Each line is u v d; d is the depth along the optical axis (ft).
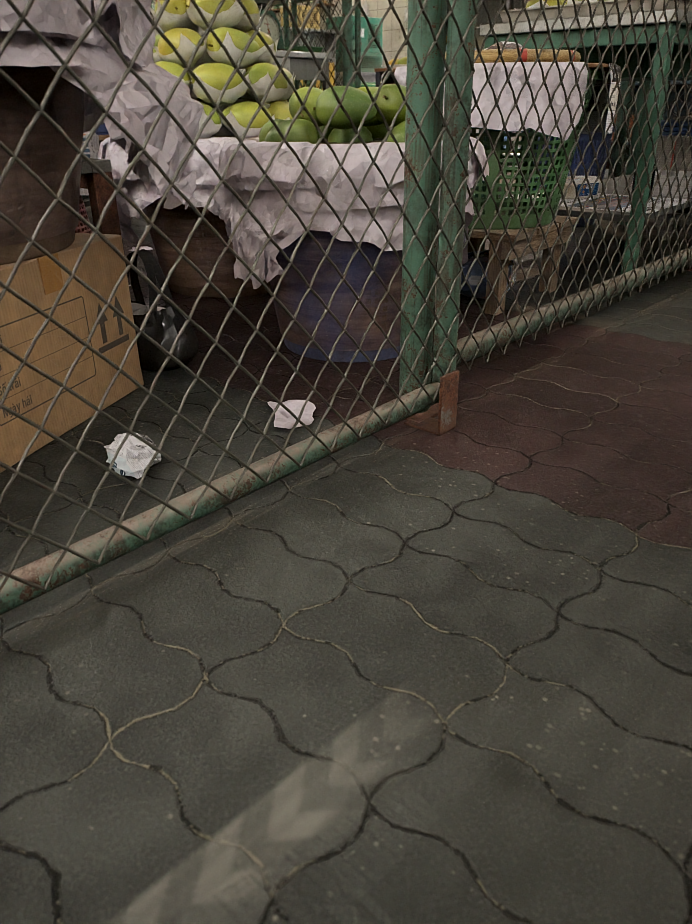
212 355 5.597
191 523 3.373
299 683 2.441
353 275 5.005
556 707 2.332
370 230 4.661
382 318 5.229
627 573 2.983
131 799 2.042
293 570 3.027
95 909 1.765
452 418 4.264
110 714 2.326
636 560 3.065
